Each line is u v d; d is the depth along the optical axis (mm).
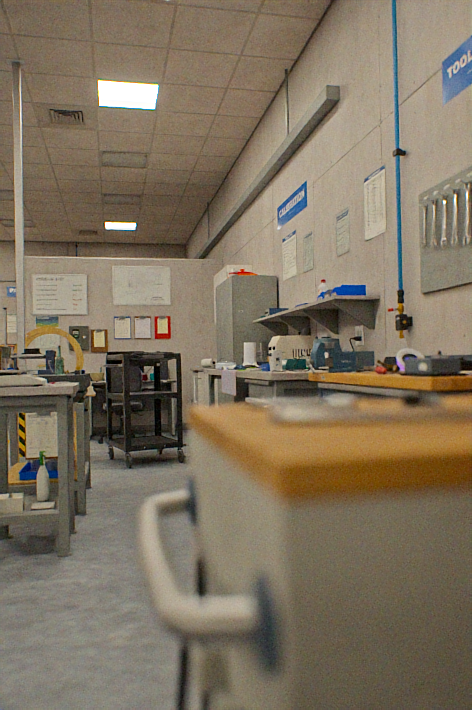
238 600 527
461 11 2724
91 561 2890
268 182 6063
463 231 2704
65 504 2983
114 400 8184
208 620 418
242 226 7310
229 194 8065
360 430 523
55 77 5298
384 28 3481
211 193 9038
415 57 3138
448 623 407
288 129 5224
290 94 5294
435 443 434
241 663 519
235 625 415
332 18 4278
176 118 6240
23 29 4533
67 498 2986
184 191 8896
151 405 8289
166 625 430
